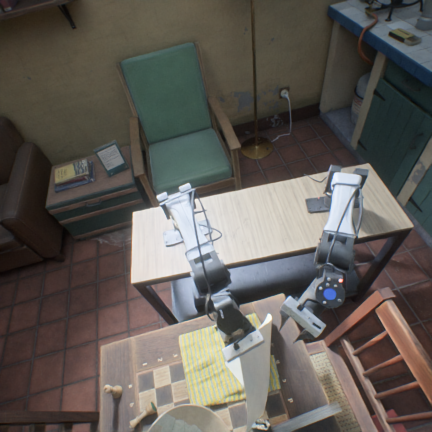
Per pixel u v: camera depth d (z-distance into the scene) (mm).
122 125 2360
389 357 1491
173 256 1138
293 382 857
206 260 656
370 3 1850
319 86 2500
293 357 896
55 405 1592
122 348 990
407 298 1648
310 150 2468
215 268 639
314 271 1563
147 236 1215
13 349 1817
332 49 2196
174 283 1756
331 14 1995
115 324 1814
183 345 952
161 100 2045
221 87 2303
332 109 2593
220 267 640
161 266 1120
